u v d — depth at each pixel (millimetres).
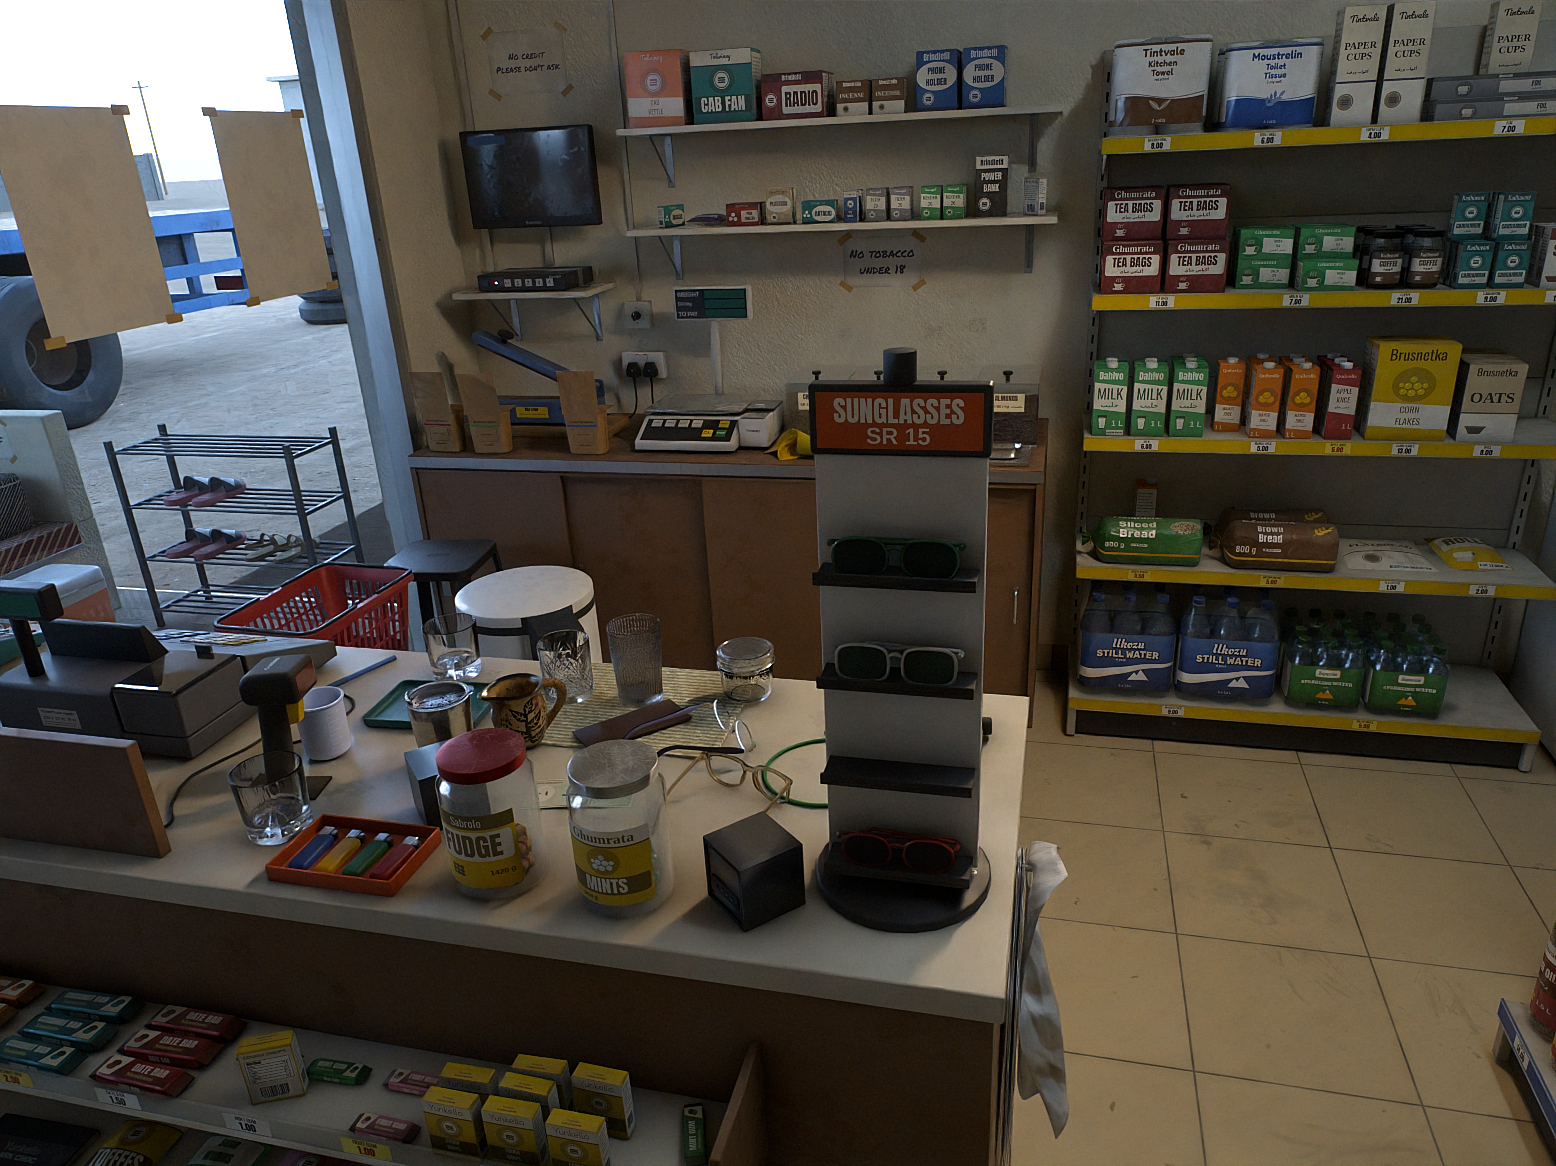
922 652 1070
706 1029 1180
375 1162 1171
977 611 1080
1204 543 3252
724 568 3166
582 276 3414
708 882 1203
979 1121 1134
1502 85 2516
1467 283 2639
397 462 3448
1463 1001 2212
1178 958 2365
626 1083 1160
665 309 3504
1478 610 3193
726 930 1158
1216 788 2964
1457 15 2707
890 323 3344
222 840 1359
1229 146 2628
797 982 1106
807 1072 1168
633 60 3052
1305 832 2762
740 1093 1104
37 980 1452
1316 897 2529
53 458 4270
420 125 3342
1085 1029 2191
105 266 2334
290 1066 1235
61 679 1578
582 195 3330
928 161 3139
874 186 3202
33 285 7559
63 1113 1494
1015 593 2963
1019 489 2880
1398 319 2951
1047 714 3384
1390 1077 2046
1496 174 2770
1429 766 3014
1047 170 3071
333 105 3046
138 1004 1386
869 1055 1137
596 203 3333
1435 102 2517
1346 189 2864
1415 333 2954
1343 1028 2162
